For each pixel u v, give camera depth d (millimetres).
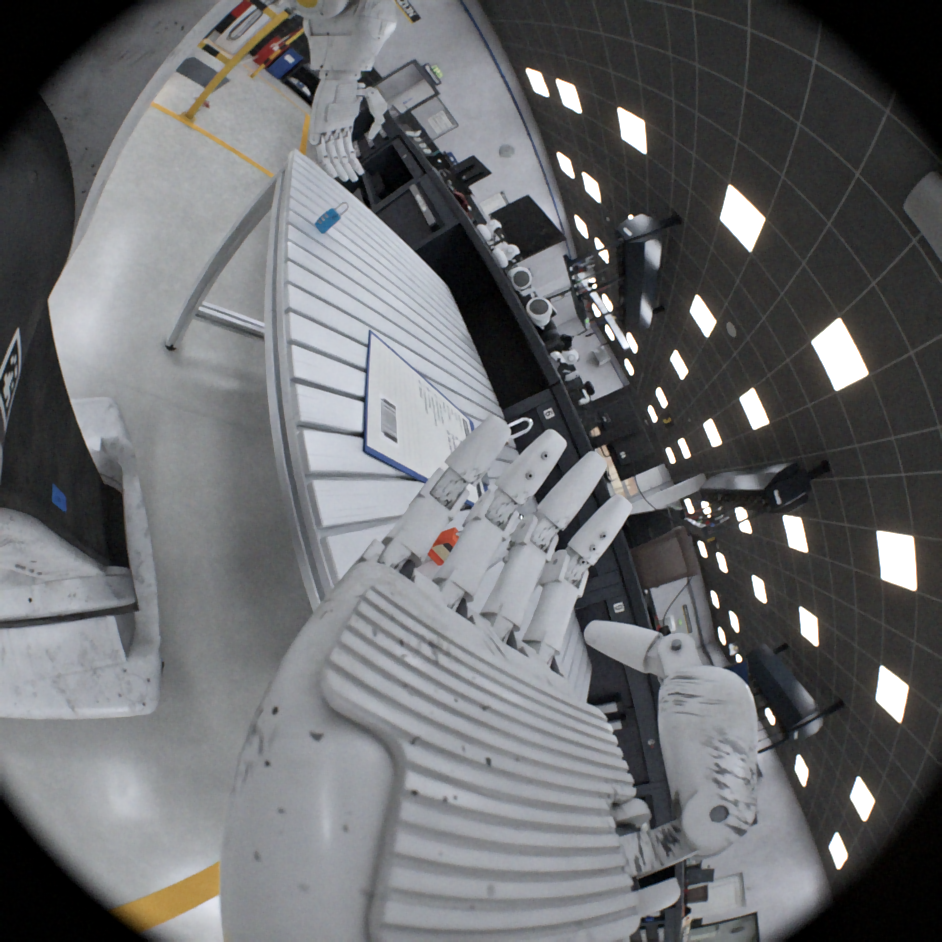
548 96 3191
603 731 54
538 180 6352
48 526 80
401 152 1593
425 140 4625
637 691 827
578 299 4547
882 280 646
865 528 1546
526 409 1085
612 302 9106
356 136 2390
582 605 952
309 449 268
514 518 113
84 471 152
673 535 1232
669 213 3142
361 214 621
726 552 7048
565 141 4242
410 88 5356
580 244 8578
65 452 108
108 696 169
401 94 5484
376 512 318
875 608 1280
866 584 1494
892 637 903
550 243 1542
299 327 307
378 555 79
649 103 1665
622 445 1746
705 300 3690
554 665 89
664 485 11967
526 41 1999
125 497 349
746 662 947
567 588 109
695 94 1061
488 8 1526
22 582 115
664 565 1223
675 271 4102
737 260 2400
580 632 860
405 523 93
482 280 1744
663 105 1528
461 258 1522
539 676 69
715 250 2706
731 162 1427
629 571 886
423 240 1360
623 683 863
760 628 5029
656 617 1385
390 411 412
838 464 1933
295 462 271
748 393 3646
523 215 1619
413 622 51
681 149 1910
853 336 1209
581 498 116
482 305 1906
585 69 1874
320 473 277
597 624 97
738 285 2665
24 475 52
